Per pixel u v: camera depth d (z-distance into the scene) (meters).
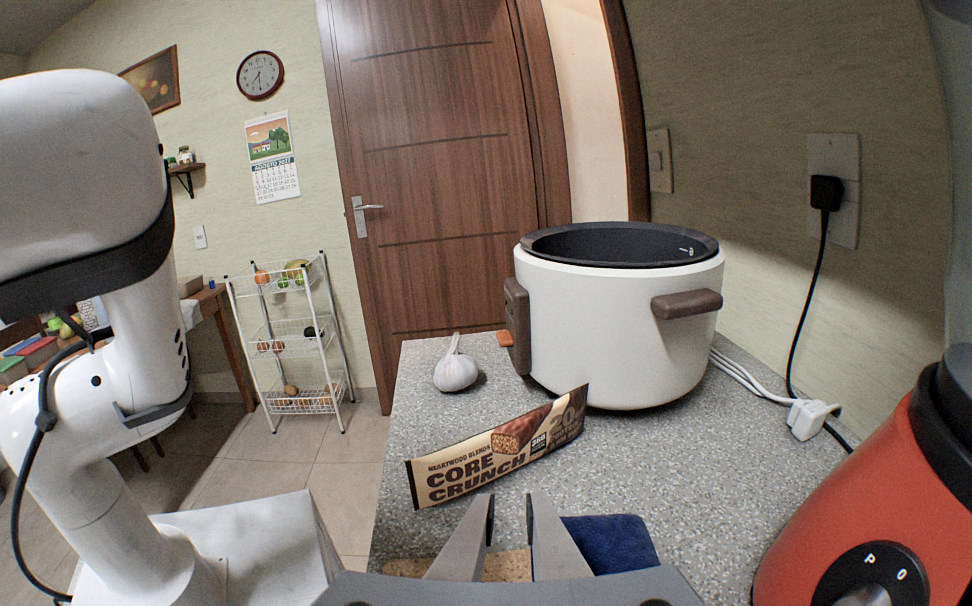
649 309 0.272
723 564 0.145
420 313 1.638
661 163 0.552
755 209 0.344
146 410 0.204
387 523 0.269
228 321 1.853
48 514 0.158
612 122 1.490
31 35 1.302
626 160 1.526
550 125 1.382
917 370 0.098
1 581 0.591
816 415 0.189
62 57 1.495
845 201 0.185
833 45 0.141
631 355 0.291
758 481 0.193
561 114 1.370
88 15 1.410
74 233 0.095
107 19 1.428
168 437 1.749
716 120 0.383
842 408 0.196
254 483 1.406
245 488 1.375
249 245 1.798
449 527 0.257
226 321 1.833
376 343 1.704
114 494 0.202
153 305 0.148
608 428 0.328
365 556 1.025
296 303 1.872
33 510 1.040
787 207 0.283
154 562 0.214
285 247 1.789
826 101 0.180
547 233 0.466
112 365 0.206
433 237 1.533
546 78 1.322
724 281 0.433
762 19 0.224
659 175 0.569
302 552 0.335
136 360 0.177
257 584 0.290
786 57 0.214
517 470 0.305
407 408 0.432
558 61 1.430
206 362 2.032
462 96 1.348
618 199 1.597
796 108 0.228
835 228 0.205
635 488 0.245
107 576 0.180
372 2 1.254
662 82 0.489
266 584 0.291
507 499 0.274
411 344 0.604
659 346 0.279
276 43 1.489
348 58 1.341
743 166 0.351
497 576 0.201
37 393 0.166
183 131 1.639
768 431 0.236
